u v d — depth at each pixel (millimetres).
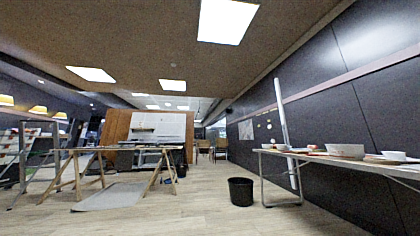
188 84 3350
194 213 1311
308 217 1242
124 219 1213
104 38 1826
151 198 1646
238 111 3942
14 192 1837
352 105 1195
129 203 1498
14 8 1408
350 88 1216
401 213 897
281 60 2168
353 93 1192
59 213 1312
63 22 1577
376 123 1037
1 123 2611
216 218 1227
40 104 3435
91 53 2144
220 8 1398
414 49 866
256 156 2800
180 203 1516
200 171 3042
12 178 1926
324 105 1443
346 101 1243
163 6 1388
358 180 1129
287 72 2020
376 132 1035
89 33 1740
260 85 2778
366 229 1056
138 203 1517
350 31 1238
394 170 516
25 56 2220
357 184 1134
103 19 1538
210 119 8919
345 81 1246
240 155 3637
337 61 1336
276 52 2122
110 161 3149
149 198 1646
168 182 2256
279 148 1288
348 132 1215
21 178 1770
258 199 1616
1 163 1804
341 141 1267
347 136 1221
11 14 1476
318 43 1546
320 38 1525
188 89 3684
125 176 2633
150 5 1378
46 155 1720
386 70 998
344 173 1231
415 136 857
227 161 4434
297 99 1803
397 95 939
